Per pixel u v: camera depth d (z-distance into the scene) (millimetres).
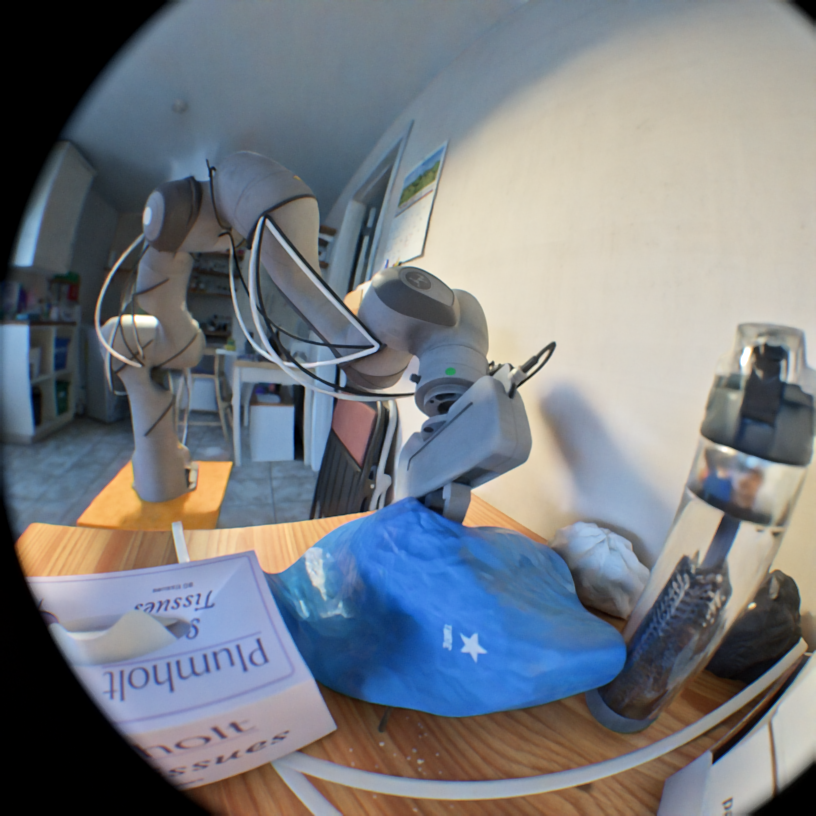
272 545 234
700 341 253
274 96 816
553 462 396
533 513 416
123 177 798
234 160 202
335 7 395
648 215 291
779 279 178
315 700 75
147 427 314
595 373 354
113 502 235
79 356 1058
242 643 76
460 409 241
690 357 262
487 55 572
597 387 352
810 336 157
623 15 230
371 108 1078
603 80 305
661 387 288
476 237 551
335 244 1805
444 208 657
